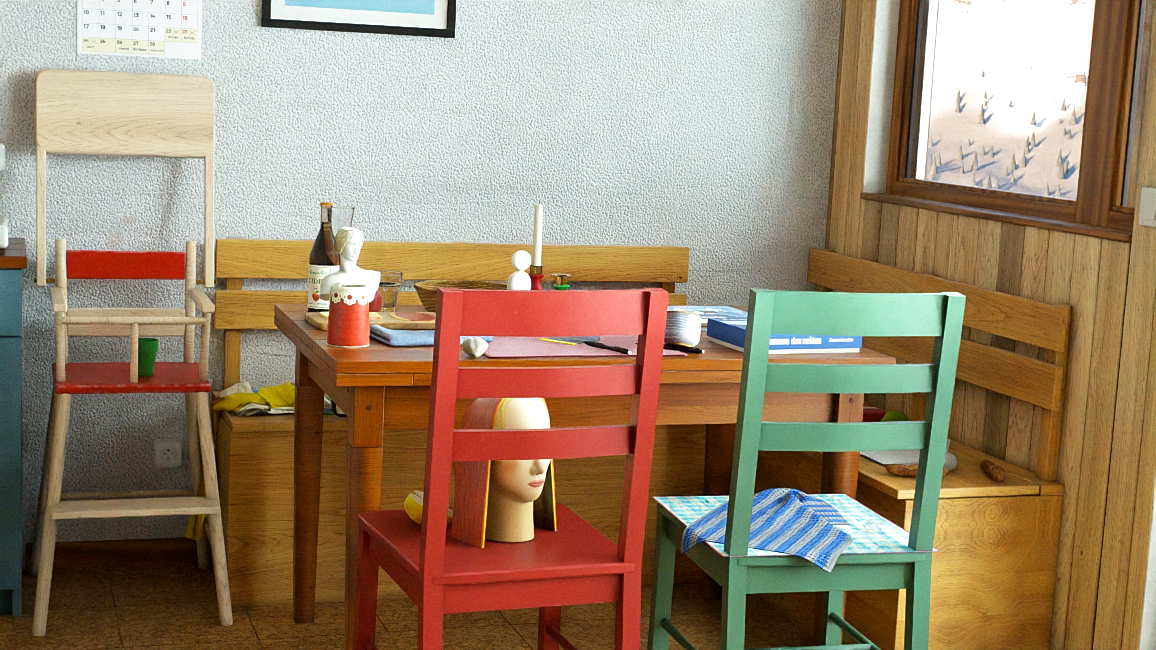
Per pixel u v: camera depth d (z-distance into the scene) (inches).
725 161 186.97
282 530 161.05
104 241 167.06
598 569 117.39
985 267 160.70
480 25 175.87
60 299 152.82
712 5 183.73
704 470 169.99
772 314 117.02
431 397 110.84
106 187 166.35
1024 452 154.52
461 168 177.51
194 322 154.30
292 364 174.91
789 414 141.71
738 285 189.73
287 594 162.15
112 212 166.89
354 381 126.75
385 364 127.34
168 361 170.81
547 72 178.93
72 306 167.02
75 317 151.04
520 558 117.82
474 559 117.02
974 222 162.57
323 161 172.78
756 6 185.38
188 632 153.00
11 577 153.34
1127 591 140.32
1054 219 154.49
